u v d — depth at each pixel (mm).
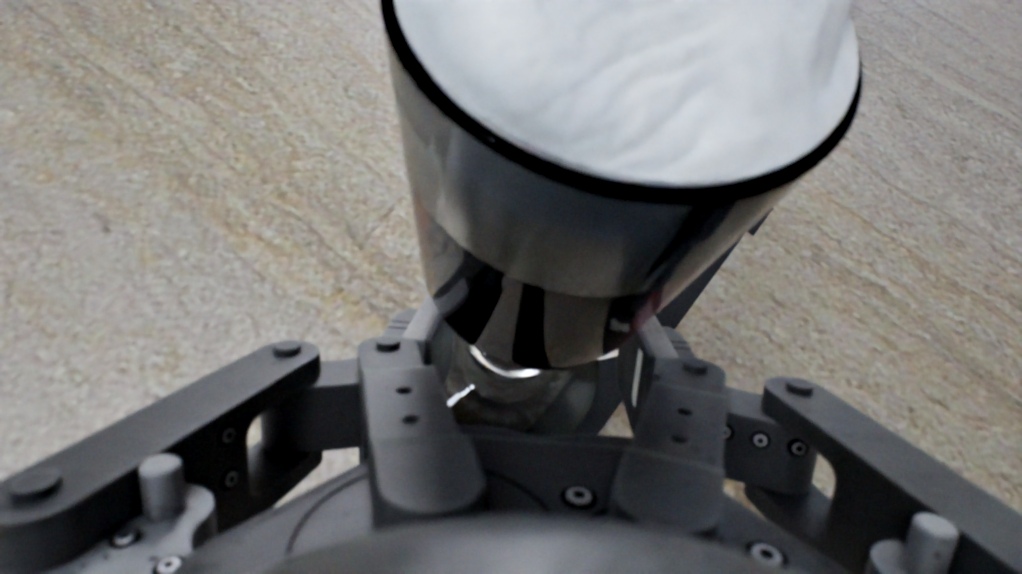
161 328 206
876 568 81
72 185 227
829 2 73
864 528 93
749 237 259
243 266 221
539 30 73
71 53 256
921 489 86
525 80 71
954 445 226
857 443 97
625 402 153
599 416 212
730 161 73
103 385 195
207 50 267
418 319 142
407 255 232
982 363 245
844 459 96
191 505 84
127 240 220
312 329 213
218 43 270
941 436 227
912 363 240
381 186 246
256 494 106
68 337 200
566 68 71
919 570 79
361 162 250
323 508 75
